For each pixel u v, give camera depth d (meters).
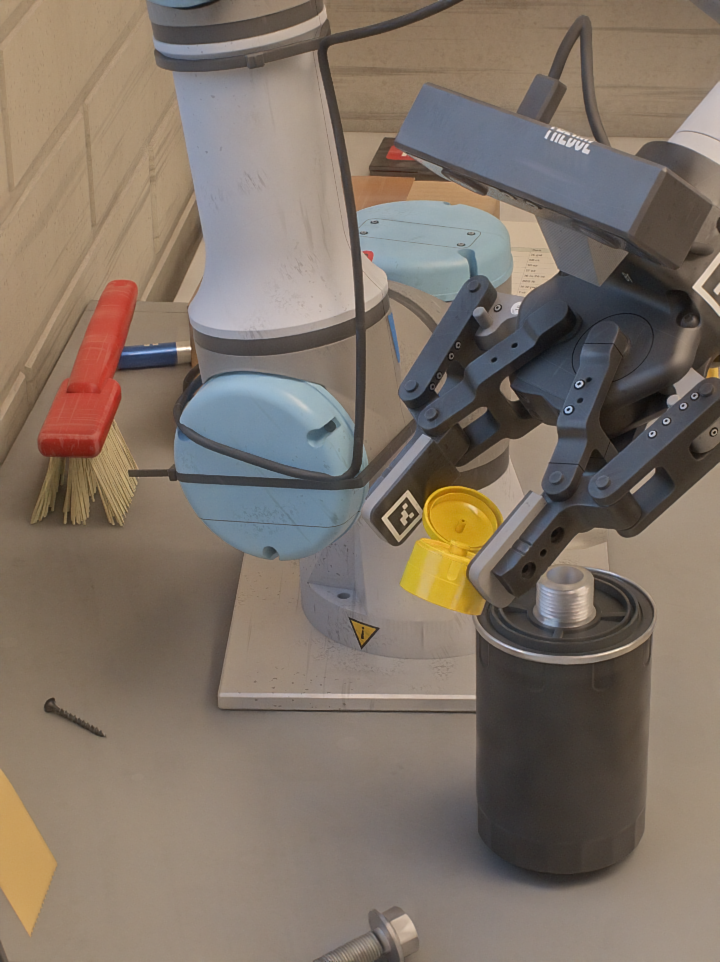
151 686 1.230
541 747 1.038
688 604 1.292
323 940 1.045
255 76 1.024
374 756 1.170
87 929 1.055
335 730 1.191
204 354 1.083
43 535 1.375
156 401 1.529
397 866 1.091
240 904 1.069
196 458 1.088
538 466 1.438
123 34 1.780
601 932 1.046
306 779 1.154
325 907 1.065
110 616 1.293
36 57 1.514
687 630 1.268
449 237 1.180
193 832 1.117
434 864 1.092
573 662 1.015
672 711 1.200
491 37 2.168
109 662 1.252
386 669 1.221
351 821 1.123
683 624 1.274
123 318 1.468
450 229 1.190
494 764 1.059
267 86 1.027
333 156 1.062
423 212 1.211
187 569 1.337
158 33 1.032
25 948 1.044
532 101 0.847
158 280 1.925
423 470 0.887
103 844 1.110
